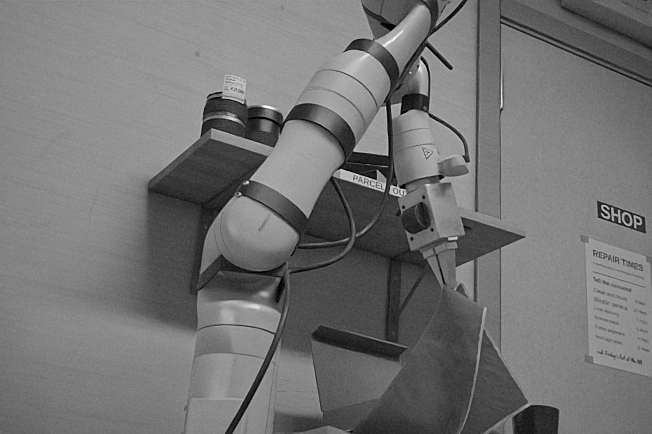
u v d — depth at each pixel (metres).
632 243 2.574
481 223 1.968
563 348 2.329
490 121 2.443
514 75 2.563
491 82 2.492
